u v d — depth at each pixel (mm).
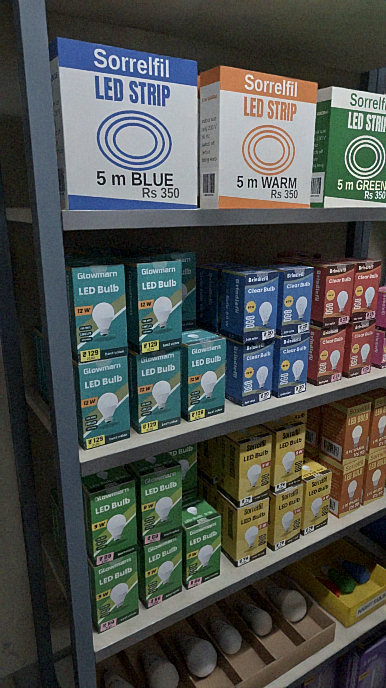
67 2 695
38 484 906
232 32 818
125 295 639
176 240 938
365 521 981
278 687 969
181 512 742
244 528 828
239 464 789
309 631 1091
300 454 865
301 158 701
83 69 513
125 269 627
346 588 1181
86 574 647
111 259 754
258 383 770
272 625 1106
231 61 909
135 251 772
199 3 698
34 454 888
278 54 941
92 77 520
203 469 895
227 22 772
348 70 1056
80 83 515
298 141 691
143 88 552
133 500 687
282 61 969
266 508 844
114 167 556
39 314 831
